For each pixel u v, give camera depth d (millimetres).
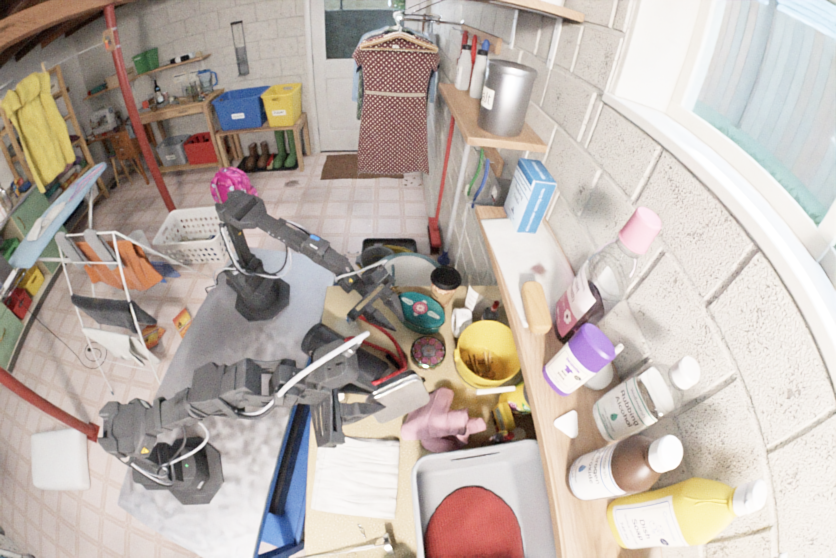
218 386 321
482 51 761
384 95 1752
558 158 618
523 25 685
